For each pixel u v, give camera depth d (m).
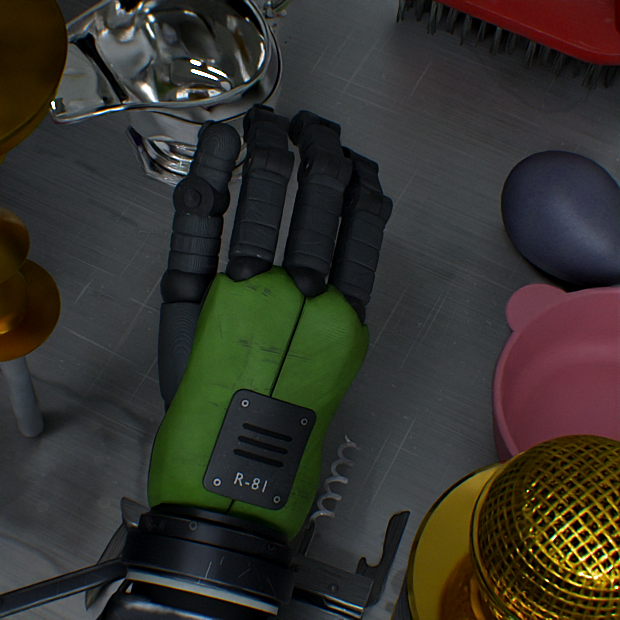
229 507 0.517
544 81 0.789
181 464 0.514
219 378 0.510
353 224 0.536
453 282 0.716
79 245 0.720
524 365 0.667
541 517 0.370
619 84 0.790
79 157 0.749
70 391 0.676
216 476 0.511
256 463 0.515
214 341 0.510
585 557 0.364
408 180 0.749
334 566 0.615
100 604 0.621
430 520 0.437
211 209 0.521
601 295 0.651
